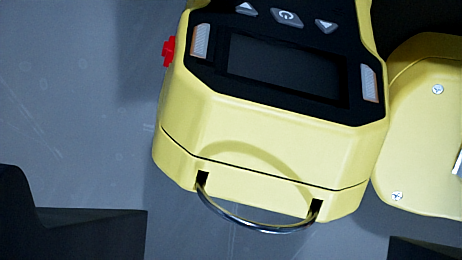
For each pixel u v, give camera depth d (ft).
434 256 0.490
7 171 0.350
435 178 1.491
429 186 1.497
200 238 1.700
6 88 1.589
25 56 1.563
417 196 1.506
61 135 1.623
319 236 1.689
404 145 1.468
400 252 0.549
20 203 0.366
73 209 0.515
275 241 1.697
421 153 1.473
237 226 1.686
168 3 1.515
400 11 1.504
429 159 1.477
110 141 1.624
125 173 1.650
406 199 1.509
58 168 1.651
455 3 1.495
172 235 1.700
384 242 1.689
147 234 1.701
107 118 1.606
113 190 1.665
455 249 0.514
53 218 0.449
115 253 0.513
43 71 1.574
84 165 1.646
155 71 1.566
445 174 1.487
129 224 0.536
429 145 1.466
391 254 0.566
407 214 1.662
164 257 1.721
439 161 1.477
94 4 1.520
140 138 1.620
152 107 1.594
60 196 1.675
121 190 1.665
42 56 1.562
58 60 1.564
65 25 1.537
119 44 1.548
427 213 1.518
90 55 1.558
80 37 1.545
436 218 1.664
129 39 1.543
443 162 1.478
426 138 1.461
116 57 1.558
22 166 1.652
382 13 1.507
